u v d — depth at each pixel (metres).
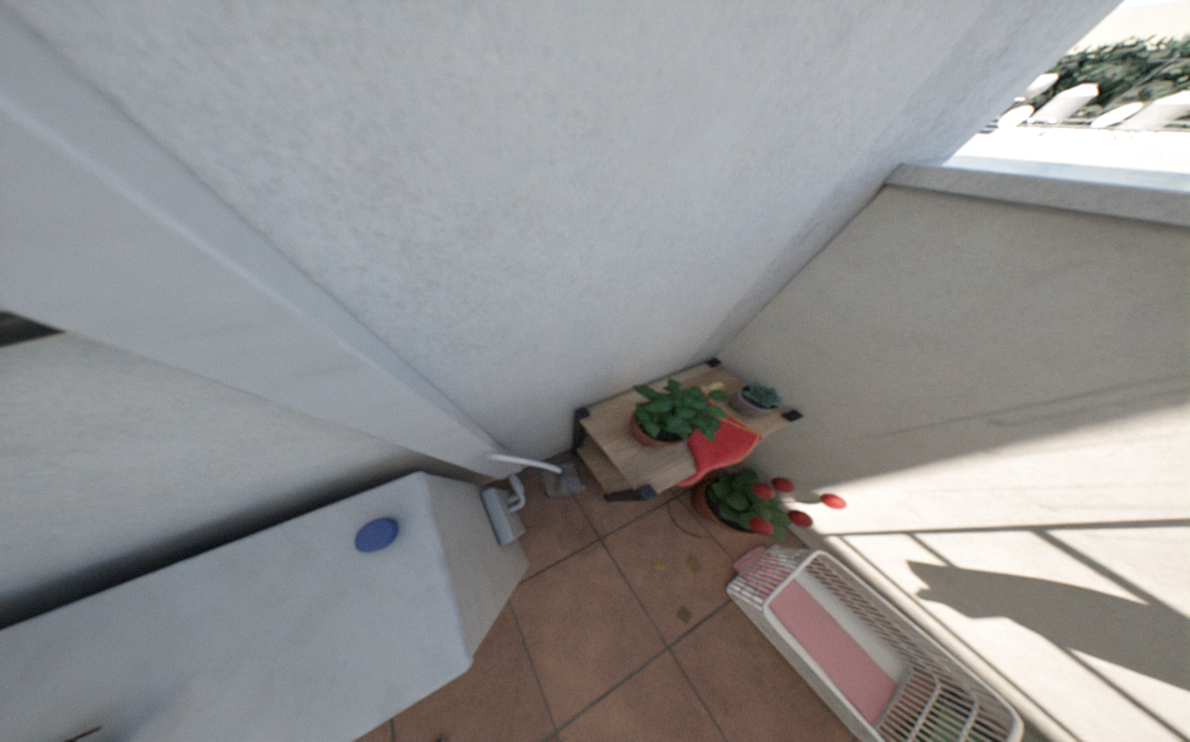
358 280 0.170
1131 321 0.257
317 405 0.180
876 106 0.225
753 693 0.608
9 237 0.074
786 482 0.592
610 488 0.810
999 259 0.299
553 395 0.483
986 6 0.190
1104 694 0.409
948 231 0.318
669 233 0.252
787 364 0.571
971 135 0.325
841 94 0.201
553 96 0.134
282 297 0.117
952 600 0.529
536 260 0.215
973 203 0.295
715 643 0.664
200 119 0.098
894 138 0.270
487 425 0.473
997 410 0.356
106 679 0.244
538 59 0.121
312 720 0.227
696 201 0.232
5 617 0.345
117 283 0.090
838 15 0.156
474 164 0.144
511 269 0.212
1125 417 0.284
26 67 0.067
